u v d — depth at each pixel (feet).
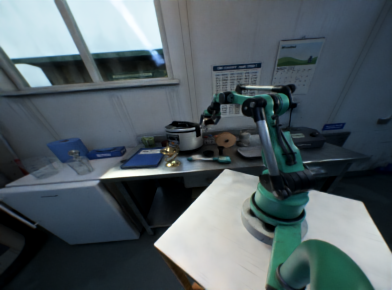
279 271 0.568
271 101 0.782
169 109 3.442
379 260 0.839
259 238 0.988
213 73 3.019
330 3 2.487
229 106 3.466
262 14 2.521
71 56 11.191
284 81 3.190
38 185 2.342
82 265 3.029
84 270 2.934
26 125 3.477
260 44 2.779
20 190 2.230
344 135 4.110
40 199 2.347
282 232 0.822
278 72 3.073
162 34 2.836
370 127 4.088
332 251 0.281
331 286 0.204
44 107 3.250
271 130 0.807
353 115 3.825
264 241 0.969
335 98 3.515
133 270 2.870
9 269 2.868
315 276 0.231
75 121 3.487
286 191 0.673
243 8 2.462
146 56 12.586
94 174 2.549
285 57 2.914
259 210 0.950
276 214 0.867
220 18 2.521
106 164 2.941
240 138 2.959
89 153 3.210
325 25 2.662
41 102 3.183
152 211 3.722
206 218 1.220
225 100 1.359
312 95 3.438
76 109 3.317
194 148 2.830
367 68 3.148
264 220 0.927
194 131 2.632
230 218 1.202
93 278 2.786
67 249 3.395
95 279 2.768
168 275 2.746
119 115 3.460
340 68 3.117
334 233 1.014
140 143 3.835
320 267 0.243
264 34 2.690
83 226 2.922
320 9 2.526
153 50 11.260
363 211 1.175
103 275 2.823
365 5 2.528
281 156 0.768
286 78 3.155
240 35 2.679
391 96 3.567
